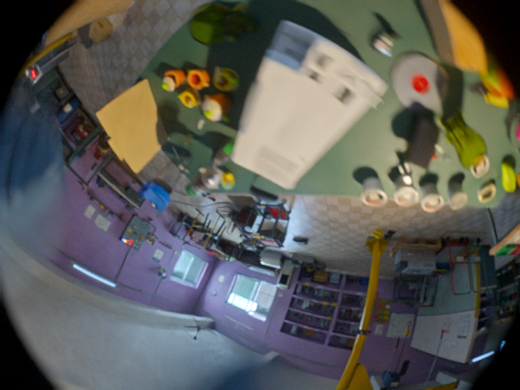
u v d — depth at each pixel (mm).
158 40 713
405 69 167
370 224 1967
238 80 347
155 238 4039
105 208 2837
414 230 1652
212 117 396
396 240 2025
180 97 404
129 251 3416
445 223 1244
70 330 645
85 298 1537
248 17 193
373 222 1904
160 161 2527
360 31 153
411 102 218
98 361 628
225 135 549
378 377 1790
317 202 2018
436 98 168
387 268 3115
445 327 1102
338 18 147
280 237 3413
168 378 1226
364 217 1896
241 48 269
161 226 4351
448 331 953
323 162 504
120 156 434
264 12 177
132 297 3295
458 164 240
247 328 4297
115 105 322
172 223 4697
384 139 341
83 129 1808
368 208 1724
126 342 1472
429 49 93
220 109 379
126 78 1085
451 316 1090
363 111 309
